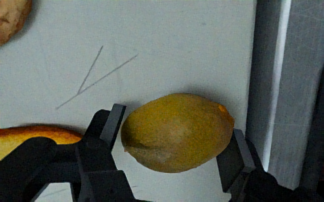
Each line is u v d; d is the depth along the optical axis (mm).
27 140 114
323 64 166
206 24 159
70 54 153
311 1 149
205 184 210
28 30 145
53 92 161
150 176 198
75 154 120
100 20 149
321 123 181
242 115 189
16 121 164
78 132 174
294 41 157
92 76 161
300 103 175
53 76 157
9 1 127
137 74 165
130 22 152
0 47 146
